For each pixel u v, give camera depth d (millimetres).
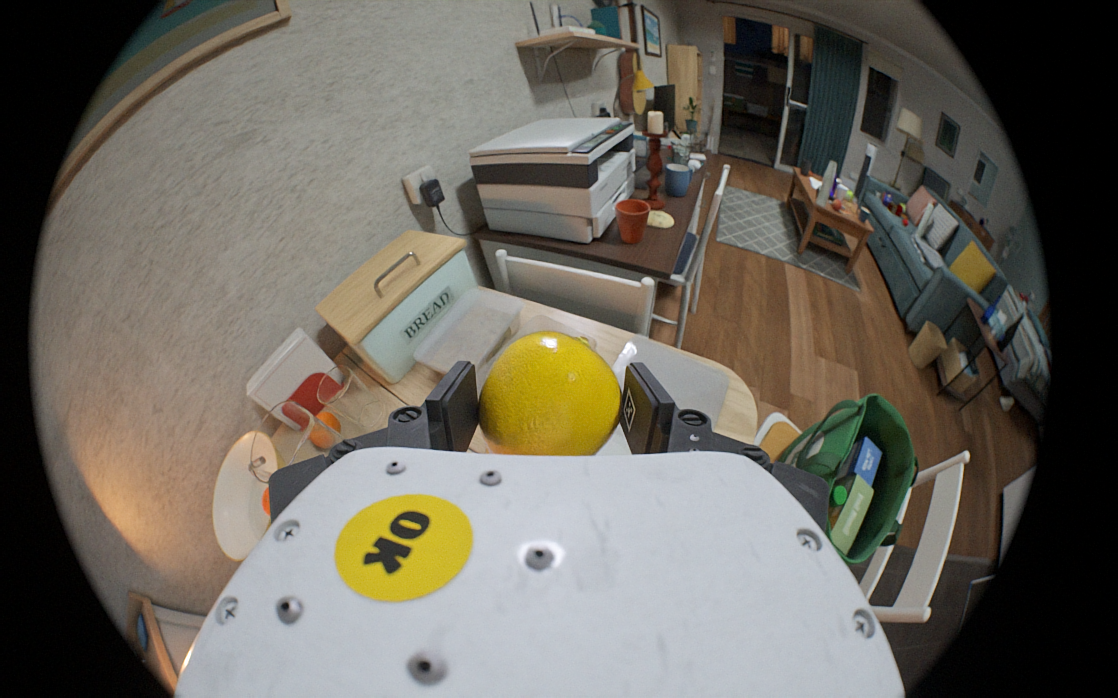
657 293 1573
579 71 970
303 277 472
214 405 341
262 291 401
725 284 1538
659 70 1849
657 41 1578
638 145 1052
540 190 629
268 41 177
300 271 462
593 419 102
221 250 302
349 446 71
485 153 613
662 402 85
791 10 983
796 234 1772
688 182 772
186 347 275
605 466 52
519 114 814
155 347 213
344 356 572
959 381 507
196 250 256
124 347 148
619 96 1346
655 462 52
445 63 514
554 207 649
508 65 672
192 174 198
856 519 241
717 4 1478
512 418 102
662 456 54
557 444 100
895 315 1101
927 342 732
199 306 288
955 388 546
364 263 539
